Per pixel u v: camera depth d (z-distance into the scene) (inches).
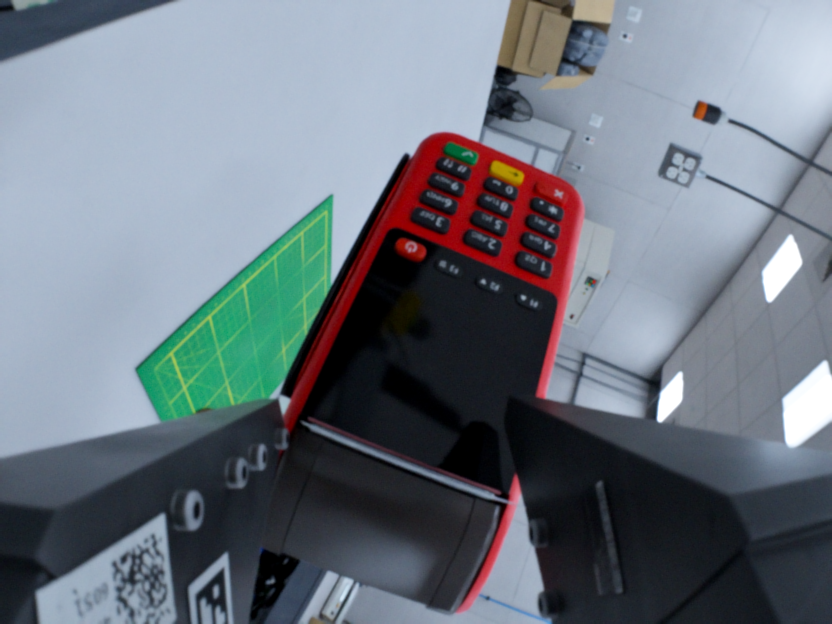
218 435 3.07
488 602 186.49
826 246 136.15
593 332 274.73
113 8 9.06
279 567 71.78
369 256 6.21
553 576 3.43
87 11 8.87
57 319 9.70
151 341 13.42
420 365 5.71
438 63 26.73
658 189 201.81
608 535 2.51
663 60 164.54
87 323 10.70
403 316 5.93
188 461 2.55
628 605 2.21
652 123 183.55
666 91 172.17
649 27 158.39
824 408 112.12
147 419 14.46
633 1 154.31
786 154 164.93
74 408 11.09
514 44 144.70
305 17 13.85
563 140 181.03
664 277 230.38
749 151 171.92
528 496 4.21
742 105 161.52
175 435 2.79
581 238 199.72
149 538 1.98
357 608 178.31
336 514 4.98
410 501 5.07
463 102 35.13
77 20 8.37
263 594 69.57
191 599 2.34
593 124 194.83
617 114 187.57
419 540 5.02
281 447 4.62
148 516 2.02
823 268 134.71
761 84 152.71
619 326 263.65
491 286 6.34
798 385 128.20
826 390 113.06
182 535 2.37
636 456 2.27
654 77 170.60
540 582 194.54
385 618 177.11
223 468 3.12
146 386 13.73
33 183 7.86
